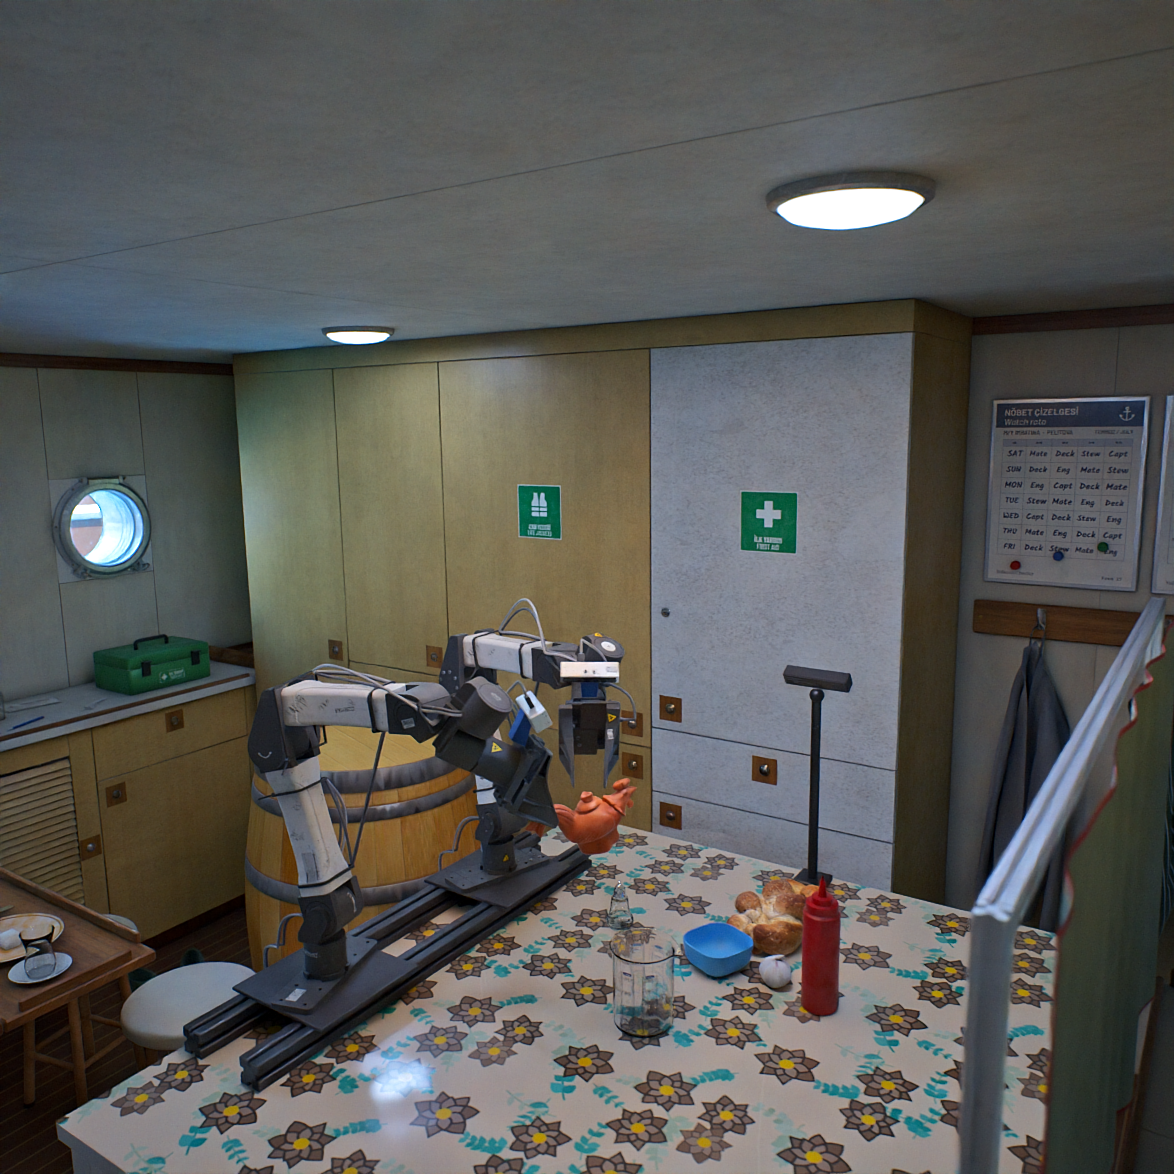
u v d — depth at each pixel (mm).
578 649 1603
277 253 1477
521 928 1733
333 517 3244
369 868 2455
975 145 949
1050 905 2537
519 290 1921
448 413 2904
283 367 3275
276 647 3506
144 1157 1200
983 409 2585
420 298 2018
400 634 3149
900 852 2388
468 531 2927
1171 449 2351
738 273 1743
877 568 2256
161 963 3355
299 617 3413
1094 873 718
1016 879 601
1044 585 2554
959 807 2771
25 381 3281
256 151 933
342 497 3207
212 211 1187
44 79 735
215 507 3925
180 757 3404
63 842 3084
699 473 2474
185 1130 1245
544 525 2767
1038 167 1036
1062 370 2469
